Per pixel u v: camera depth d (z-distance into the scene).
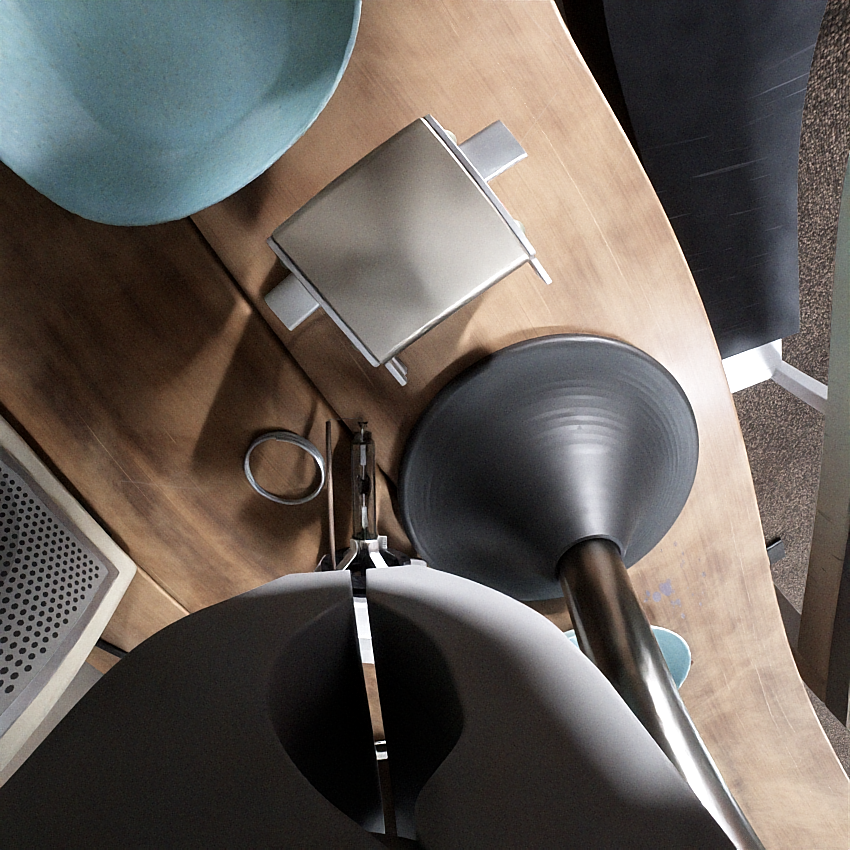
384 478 0.183
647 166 0.481
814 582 0.297
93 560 0.170
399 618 0.074
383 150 0.106
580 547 0.138
